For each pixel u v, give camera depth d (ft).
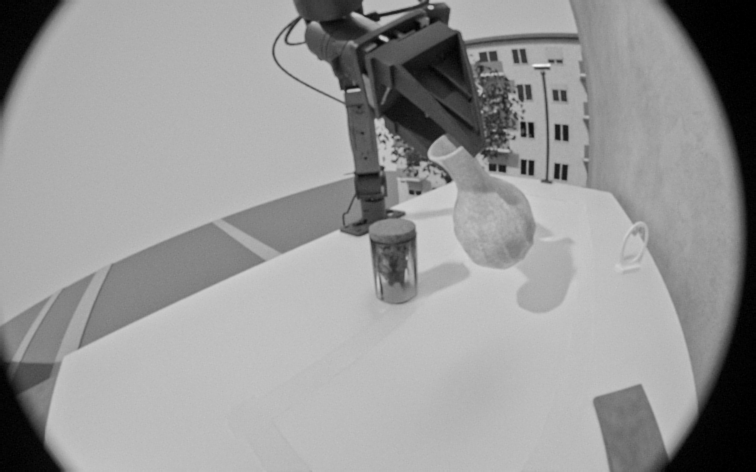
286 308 1.152
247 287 1.362
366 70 0.507
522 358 0.674
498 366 0.676
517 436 0.420
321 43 0.568
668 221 0.843
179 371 0.732
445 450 0.449
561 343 0.668
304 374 0.768
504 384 0.602
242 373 0.764
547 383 0.543
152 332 0.945
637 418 0.237
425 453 0.453
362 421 0.580
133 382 0.612
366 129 1.627
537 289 0.999
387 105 0.631
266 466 0.426
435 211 2.269
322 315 1.083
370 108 0.672
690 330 0.370
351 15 0.519
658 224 1.015
